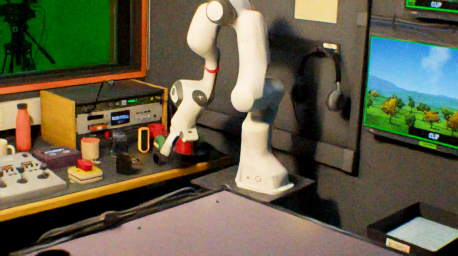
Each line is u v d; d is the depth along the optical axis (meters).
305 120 2.549
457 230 2.008
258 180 2.248
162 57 3.194
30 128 2.726
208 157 2.692
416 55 2.037
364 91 2.310
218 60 2.403
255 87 2.155
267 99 2.200
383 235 1.864
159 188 2.566
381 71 2.150
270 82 2.242
